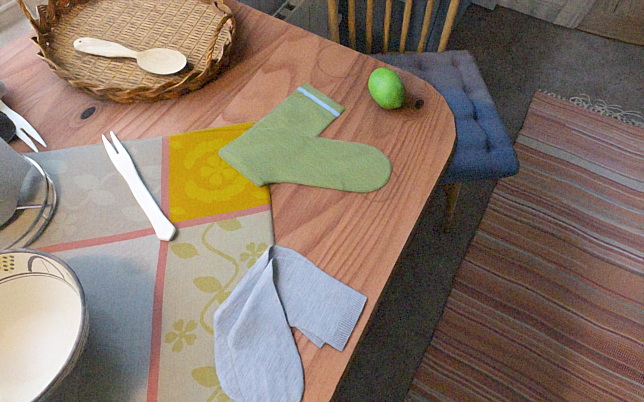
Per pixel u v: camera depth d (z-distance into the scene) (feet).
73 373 1.294
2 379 1.240
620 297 3.992
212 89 1.897
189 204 1.596
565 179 4.645
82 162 1.676
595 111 5.150
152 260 1.480
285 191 1.639
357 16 4.575
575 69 5.533
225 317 1.361
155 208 1.551
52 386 1.049
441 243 4.239
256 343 1.329
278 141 1.744
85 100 1.843
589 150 4.853
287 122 1.806
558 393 3.561
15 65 1.931
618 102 5.254
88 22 2.068
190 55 1.980
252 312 1.352
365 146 1.752
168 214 1.572
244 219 1.568
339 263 1.492
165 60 1.924
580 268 4.126
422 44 3.361
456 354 3.692
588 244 4.257
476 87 3.097
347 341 1.359
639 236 4.317
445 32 3.240
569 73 5.495
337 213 1.595
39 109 1.810
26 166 1.602
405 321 3.837
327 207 1.607
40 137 1.732
